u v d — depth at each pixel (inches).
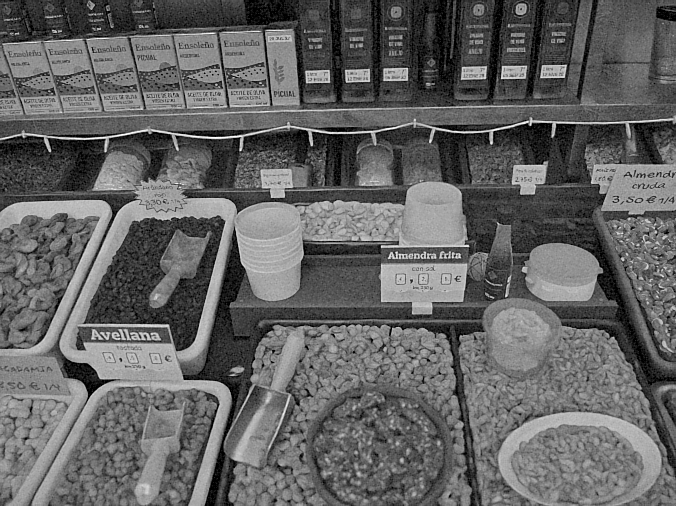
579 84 43.08
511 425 31.01
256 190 47.13
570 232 45.70
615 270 39.63
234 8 51.80
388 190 46.41
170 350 33.28
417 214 36.26
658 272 38.98
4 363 34.20
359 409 27.13
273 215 40.74
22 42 43.42
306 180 51.67
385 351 35.89
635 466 27.81
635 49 51.40
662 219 43.68
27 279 39.39
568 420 30.16
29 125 45.50
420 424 26.28
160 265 40.73
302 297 40.39
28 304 37.75
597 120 42.83
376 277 42.11
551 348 35.49
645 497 27.48
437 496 23.85
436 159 51.33
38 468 29.81
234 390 37.06
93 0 41.47
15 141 57.75
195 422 32.38
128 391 34.11
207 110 44.75
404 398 27.47
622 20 50.10
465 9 40.21
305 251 43.61
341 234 43.40
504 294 38.21
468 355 35.61
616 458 28.30
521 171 45.13
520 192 45.71
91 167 58.13
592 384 32.98
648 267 39.59
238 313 38.92
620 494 26.86
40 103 45.70
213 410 33.33
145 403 33.72
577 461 28.41
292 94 44.39
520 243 45.16
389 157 54.51
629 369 33.33
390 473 24.47
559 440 29.22
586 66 41.58
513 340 33.10
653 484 28.14
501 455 28.50
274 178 46.65
